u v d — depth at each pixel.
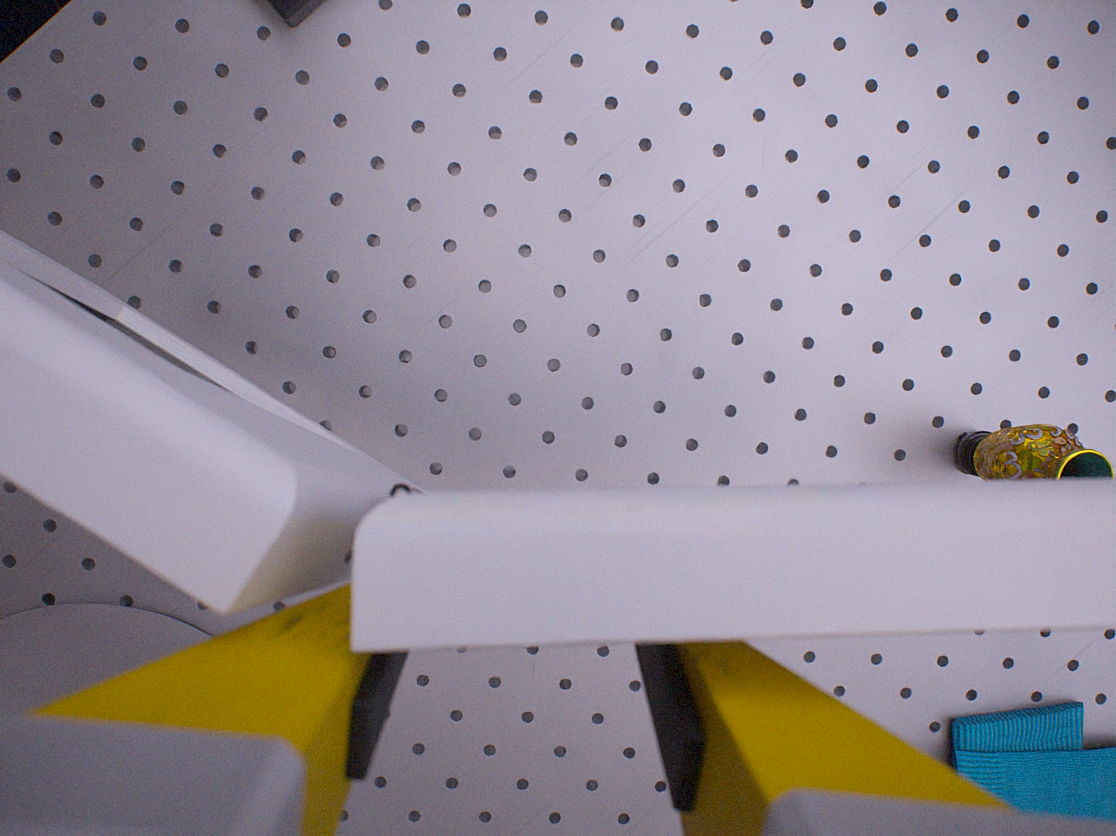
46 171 0.356
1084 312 0.396
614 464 0.387
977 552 0.072
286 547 0.074
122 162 0.358
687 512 0.072
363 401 0.375
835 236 0.384
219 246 0.364
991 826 0.052
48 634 0.326
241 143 0.360
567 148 0.371
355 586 0.069
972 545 0.072
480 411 0.380
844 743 0.067
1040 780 0.402
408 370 0.376
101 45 0.352
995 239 0.390
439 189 0.368
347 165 0.365
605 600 0.070
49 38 0.350
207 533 0.069
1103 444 0.404
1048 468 0.331
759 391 0.389
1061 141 0.387
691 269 0.380
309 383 0.373
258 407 0.134
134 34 0.353
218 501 0.069
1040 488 0.076
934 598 0.071
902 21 0.376
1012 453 0.342
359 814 0.395
